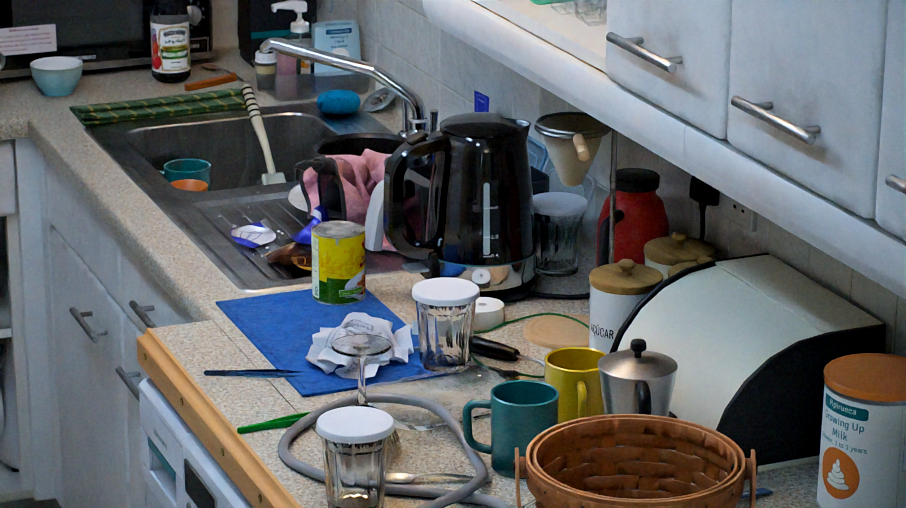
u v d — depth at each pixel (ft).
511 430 9.475
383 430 9.101
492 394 9.529
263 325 11.085
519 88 12.852
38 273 14.765
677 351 9.933
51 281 14.644
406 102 13.428
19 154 14.493
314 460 9.707
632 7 9.278
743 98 8.402
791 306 9.844
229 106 14.530
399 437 9.927
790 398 9.572
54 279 14.516
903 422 9.020
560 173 10.757
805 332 9.629
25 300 14.785
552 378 9.834
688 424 8.649
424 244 11.391
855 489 9.120
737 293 10.059
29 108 14.544
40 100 14.713
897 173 7.694
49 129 14.124
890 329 9.733
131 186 13.101
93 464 14.145
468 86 13.501
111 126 14.164
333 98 14.360
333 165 12.078
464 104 13.588
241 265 11.883
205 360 10.719
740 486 8.246
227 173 14.388
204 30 15.437
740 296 10.028
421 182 11.865
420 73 14.146
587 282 11.703
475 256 11.292
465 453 9.779
